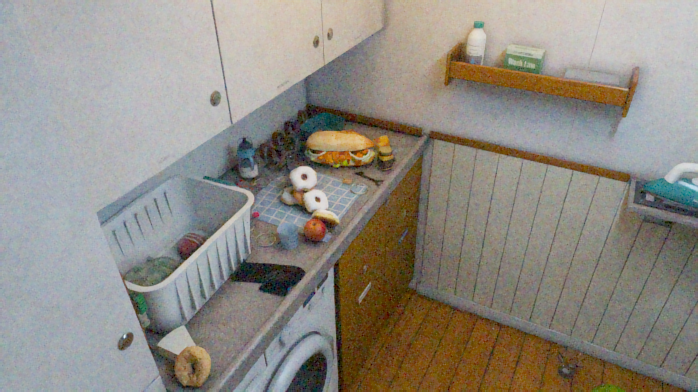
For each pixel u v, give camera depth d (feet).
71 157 2.499
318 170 6.189
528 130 6.062
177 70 3.403
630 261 6.256
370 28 5.913
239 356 3.837
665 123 5.273
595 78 5.123
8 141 2.200
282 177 6.060
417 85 6.478
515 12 5.428
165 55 3.276
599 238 6.300
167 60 3.302
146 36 3.102
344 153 6.100
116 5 2.859
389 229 6.487
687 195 5.100
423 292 8.395
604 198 5.992
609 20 5.029
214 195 4.869
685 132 5.223
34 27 2.484
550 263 6.860
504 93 5.966
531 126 6.017
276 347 4.502
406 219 7.082
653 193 5.330
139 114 3.213
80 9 2.673
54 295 2.619
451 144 6.640
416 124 6.797
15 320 2.455
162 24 3.188
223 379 3.672
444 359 7.374
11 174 2.251
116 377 3.190
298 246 5.004
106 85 2.940
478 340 7.643
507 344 7.567
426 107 6.584
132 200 4.982
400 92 6.657
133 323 3.201
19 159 2.266
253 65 4.127
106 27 2.840
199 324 4.200
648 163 5.573
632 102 5.325
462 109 6.345
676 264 5.980
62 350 2.756
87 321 2.862
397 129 6.923
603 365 7.213
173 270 4.390
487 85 6.018
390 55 6.442
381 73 6.646
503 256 7.192
